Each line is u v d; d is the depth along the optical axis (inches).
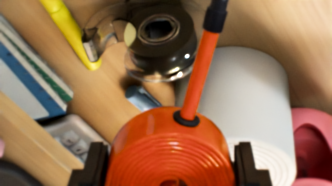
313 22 22.61
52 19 22.99
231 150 21.62
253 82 22.62
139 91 25.23
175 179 10.79
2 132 20.93
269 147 21.41
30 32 23.52
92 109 26.67
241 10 22.33
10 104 20.68
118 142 11.05
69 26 22.46
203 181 10.82
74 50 23.41
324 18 22.45
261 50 23.73
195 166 10.71
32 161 22.09
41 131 21.71
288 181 22.86
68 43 23.86
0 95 20.37
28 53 23.39
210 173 10.76
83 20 22.97
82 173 10.49
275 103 22.58
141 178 10.80
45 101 24.46
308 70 24.43
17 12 22.81
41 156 21.85
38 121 27.42
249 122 21.55
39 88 23.90
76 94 26.00
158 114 11.09
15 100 24.35
